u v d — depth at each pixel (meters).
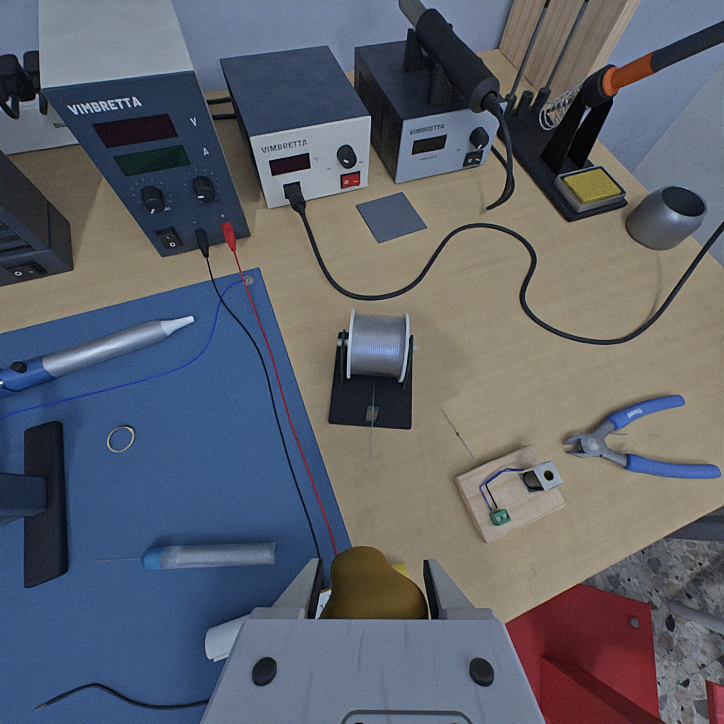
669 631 0.885
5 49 0.377
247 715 0.081
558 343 0.334
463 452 0.285
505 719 0.080
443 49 0.326
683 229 0.364
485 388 0.310
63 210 0.362
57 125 0.379
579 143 0.418
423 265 0.362
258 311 0.324
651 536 0.268
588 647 0.849
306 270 0.350
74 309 0.315
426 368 0.314
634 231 0.393
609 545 0.264
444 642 0.098
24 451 0.253
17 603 0.224
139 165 0.260
